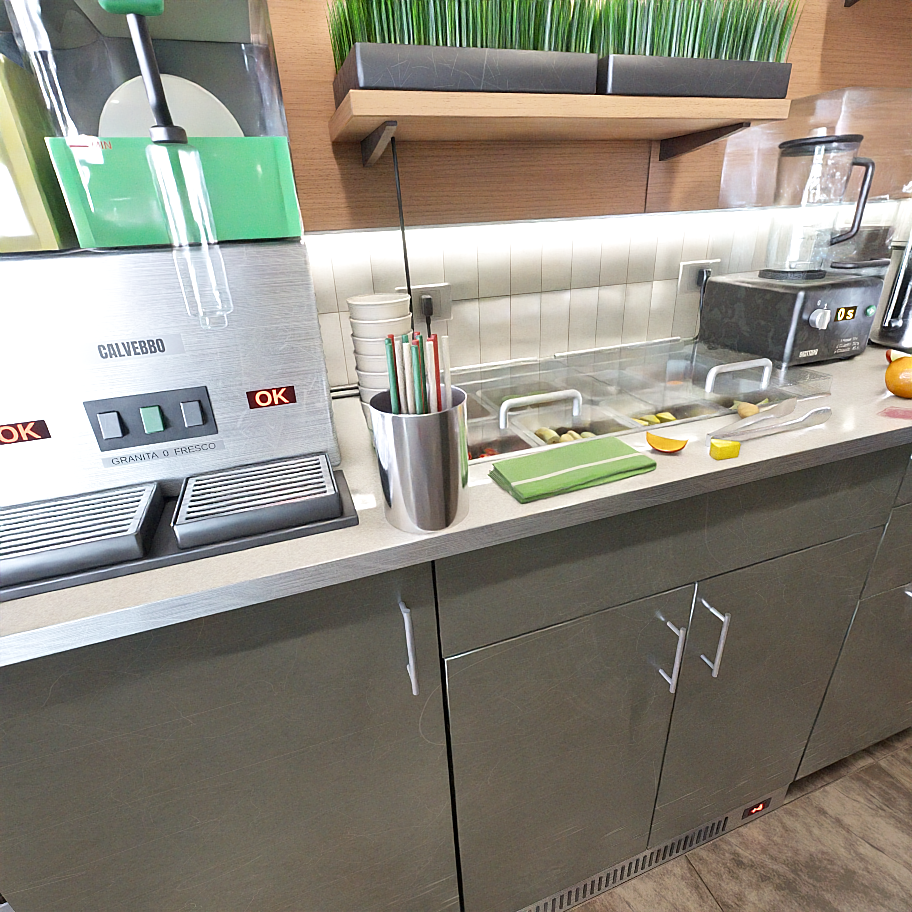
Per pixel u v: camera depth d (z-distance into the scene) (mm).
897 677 1155
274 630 563
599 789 917
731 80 838
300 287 591
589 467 661
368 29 669
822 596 915
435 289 1063
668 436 776
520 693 743
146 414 580
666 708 887
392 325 643
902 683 1177
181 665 542
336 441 679
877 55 1191
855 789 1263
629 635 774
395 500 557
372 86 680
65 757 538
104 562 513
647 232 1182
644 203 1142
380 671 637
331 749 661
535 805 869
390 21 663
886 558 937
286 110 864
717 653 819
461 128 827
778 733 1066
